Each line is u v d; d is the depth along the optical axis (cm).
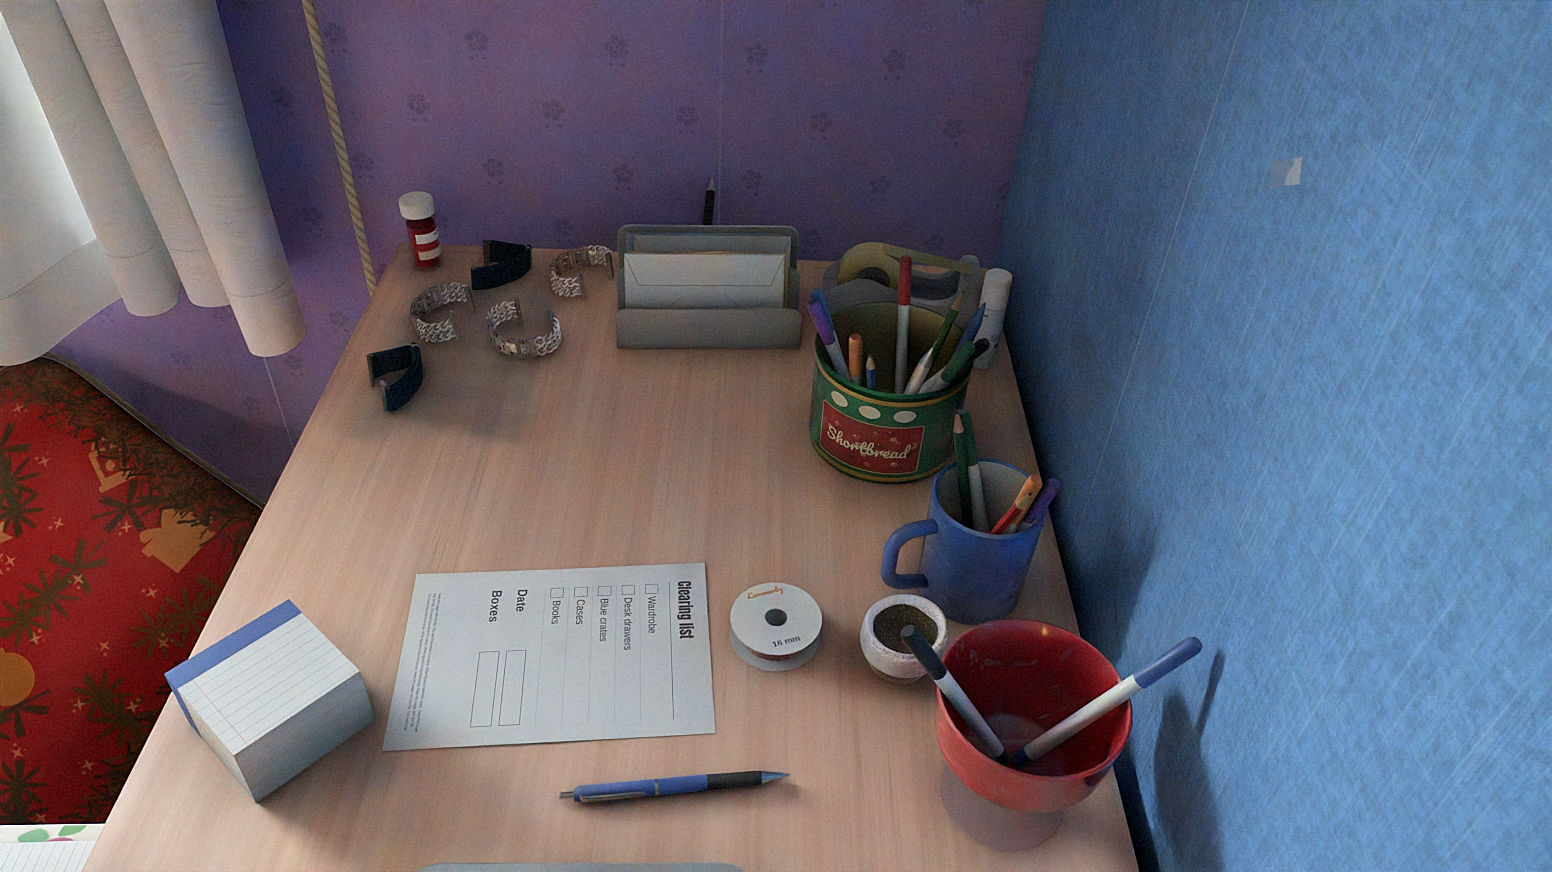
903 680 74.1
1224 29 62.5
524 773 69.2
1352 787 46.5
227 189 98.5
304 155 113.0
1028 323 104.5
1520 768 36.6
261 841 65.1
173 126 93.9
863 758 71.1
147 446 125.0
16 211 102.6
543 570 81.8
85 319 112.6
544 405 96.1
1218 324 61.7
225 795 67.2
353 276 122.5
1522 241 37.5
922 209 116.4
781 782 69.6
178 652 119.4
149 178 105.5
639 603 79.8
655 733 71.7
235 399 134.2
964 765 61.4
